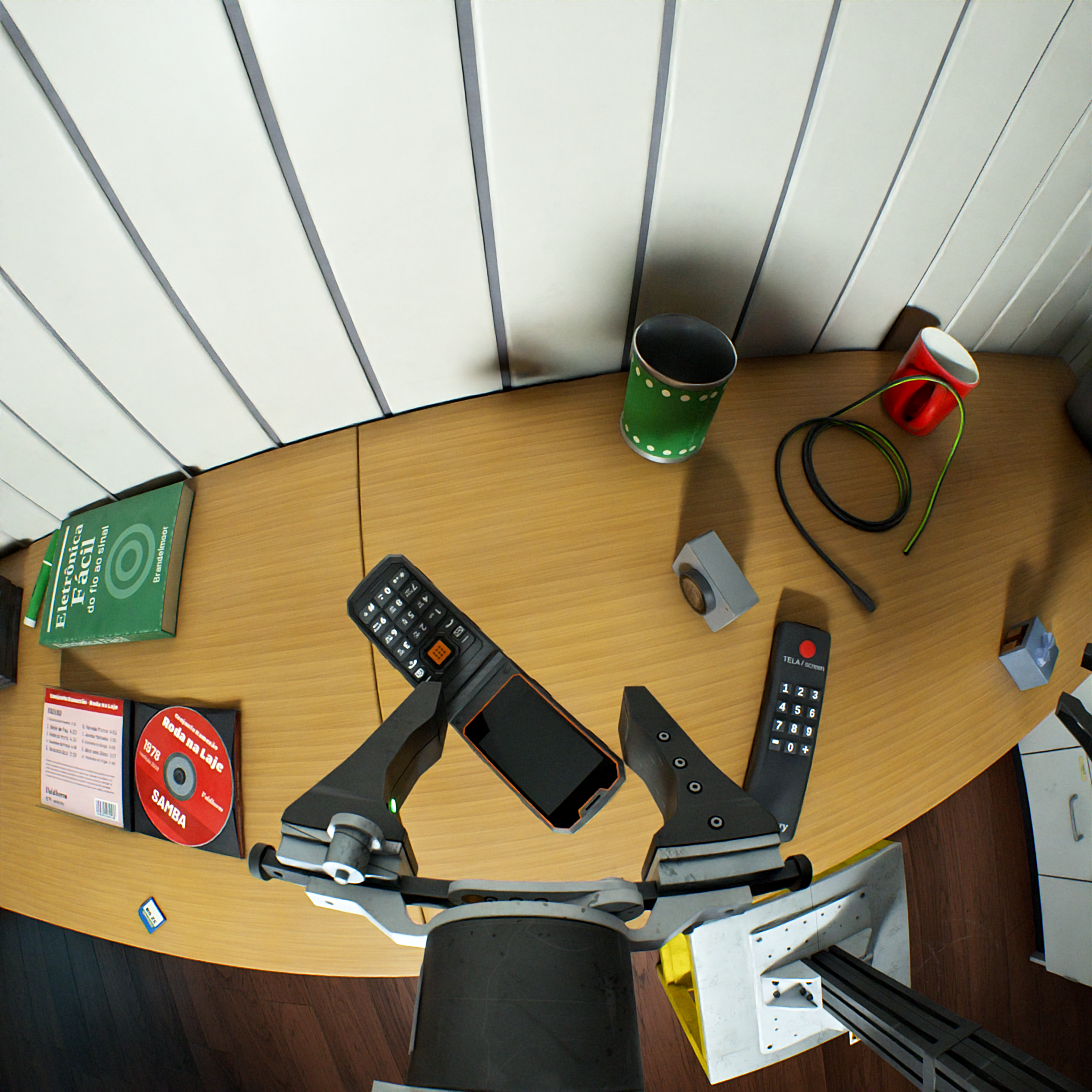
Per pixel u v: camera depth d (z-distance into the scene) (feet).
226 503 1.293
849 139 0.739
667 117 0.719
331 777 0.464
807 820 0.922
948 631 1.084
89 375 0.865
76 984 2.054
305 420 1.328
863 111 0.656
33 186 0.389
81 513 1.224
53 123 0.322
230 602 1.165
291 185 0.700
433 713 0.577
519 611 1.150
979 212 0.888
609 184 0.867
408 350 1.205
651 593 1.161
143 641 1.115
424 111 0.634
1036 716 0.945
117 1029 1.928
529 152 0.766
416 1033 0.227
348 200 0.767
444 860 0.919
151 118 0.426
